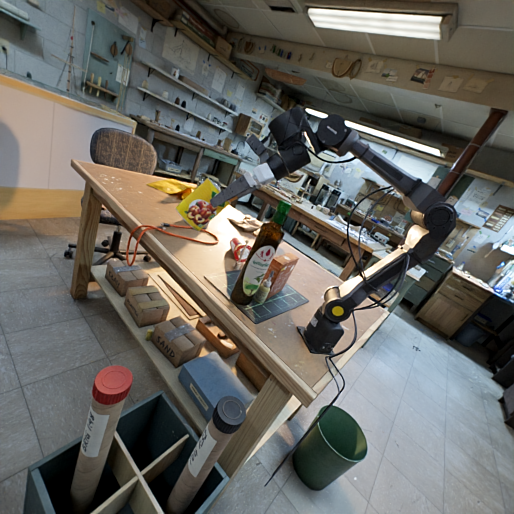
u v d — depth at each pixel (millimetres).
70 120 1843
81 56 2800
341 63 2743
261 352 576
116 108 3269
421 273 2186
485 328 3484
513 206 3424
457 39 1918
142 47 3115
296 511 992
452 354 2957
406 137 3619
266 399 644
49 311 1317
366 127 3854
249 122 4502
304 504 1023
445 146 3593
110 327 1383
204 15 3299
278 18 2741
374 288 582
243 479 1012
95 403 454
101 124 2030
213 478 645
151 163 1810
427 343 2942
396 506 1168
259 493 993
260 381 1165
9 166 1688
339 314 607
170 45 3297
